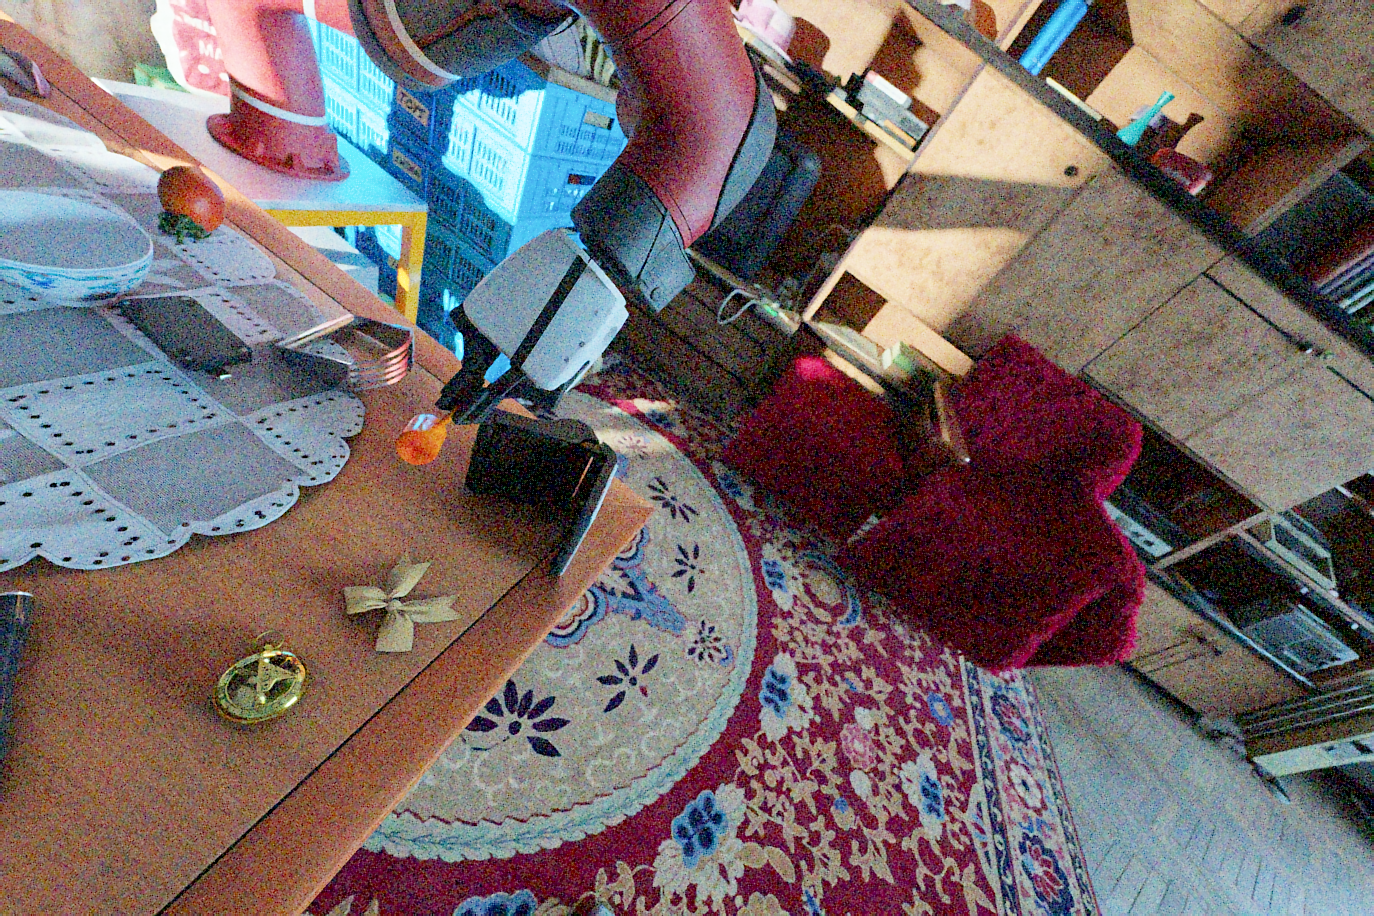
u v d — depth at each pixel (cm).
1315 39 110.1
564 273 35.9
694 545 135.2
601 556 54.3
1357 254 129.1
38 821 25.0
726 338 176.9
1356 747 186.6
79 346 41.8
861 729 120.5
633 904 74.8
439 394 58.7
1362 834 229.1
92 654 29.9
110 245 46.1
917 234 156.0
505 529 50.5
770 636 126.4
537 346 36.8
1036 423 156.6
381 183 99.2
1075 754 158.8
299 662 33.6
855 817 103.5
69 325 42.5
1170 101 133.6
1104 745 171.0
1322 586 180.4
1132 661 214.4
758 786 97.5
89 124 60.0
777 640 126.7
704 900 79.8
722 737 100.7
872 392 188.8
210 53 95.1
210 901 25.9
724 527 147.0
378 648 37.2
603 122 105.6
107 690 29.2
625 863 77.9
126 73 102.5
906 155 147.9
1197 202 129.6
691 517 142.6
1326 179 127.5
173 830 27.0
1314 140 129.0
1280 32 111.2
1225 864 159.1
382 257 121.5
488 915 66.2
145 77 98.2
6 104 55.7
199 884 26.1
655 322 183.1
